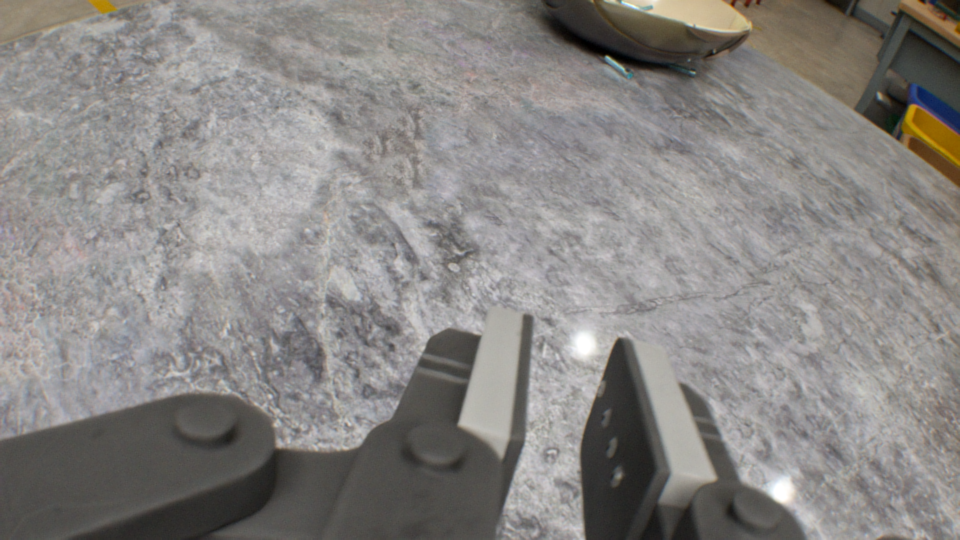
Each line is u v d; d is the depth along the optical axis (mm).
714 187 417
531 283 303
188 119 345
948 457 271
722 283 337
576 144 414
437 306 279
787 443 260
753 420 266
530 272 309
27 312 220
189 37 426
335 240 295
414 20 522
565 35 573
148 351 225
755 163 465
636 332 293
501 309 87
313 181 325
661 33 488
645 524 58
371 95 405
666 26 480
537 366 265
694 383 276
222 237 280
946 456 271
